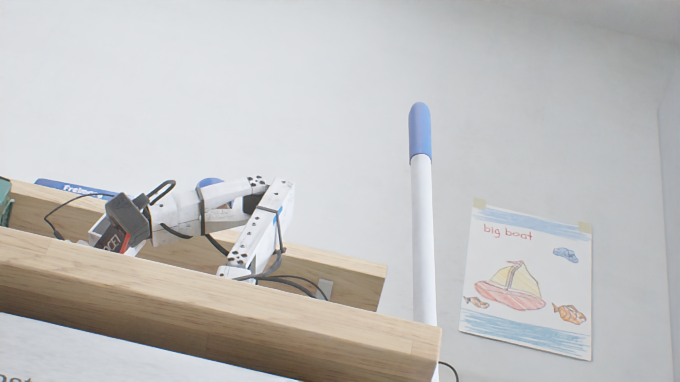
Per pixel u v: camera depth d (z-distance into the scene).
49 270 1.003
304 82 2.248
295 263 1.677
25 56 2.173
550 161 2.196
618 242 2.068
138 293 1.002
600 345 1.889
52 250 1.020
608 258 2.035
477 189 2.109
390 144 2.159
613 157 2.234
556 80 2.381
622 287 1.990
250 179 1.304
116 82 2.161
